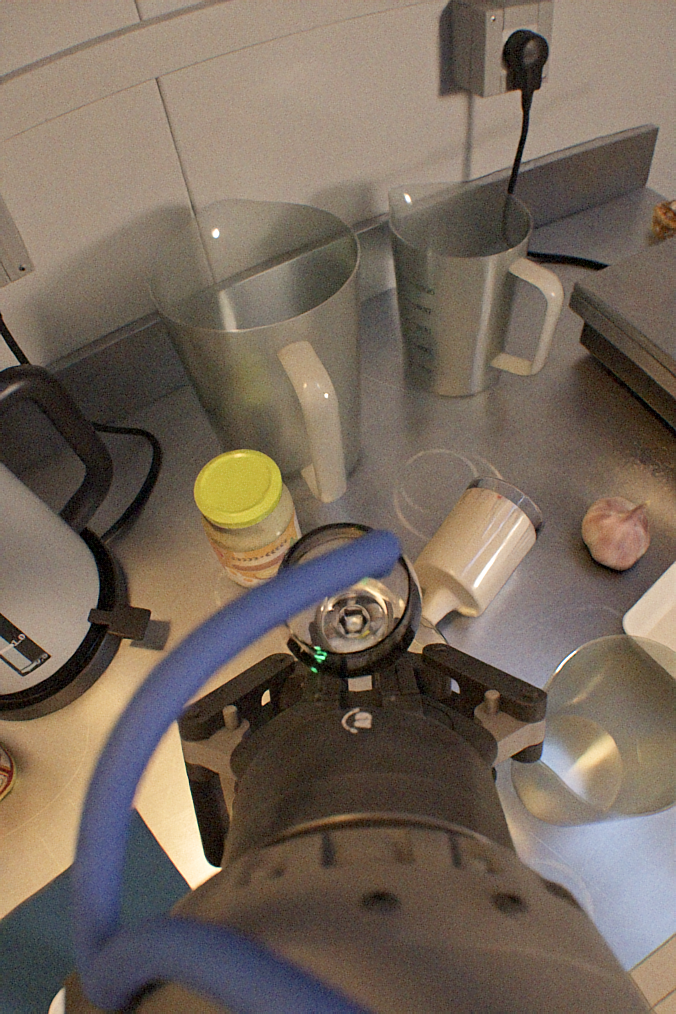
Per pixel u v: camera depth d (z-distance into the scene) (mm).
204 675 84
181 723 209
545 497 524
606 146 674
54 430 601
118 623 466
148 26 374
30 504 423
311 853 101
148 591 524
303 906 87
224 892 99
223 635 86
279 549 461
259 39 416
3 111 369
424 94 540
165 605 515
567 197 711
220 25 395
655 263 545
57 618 439
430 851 99
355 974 71
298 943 79
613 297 524
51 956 372
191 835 414
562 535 503
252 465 443
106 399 608
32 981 362
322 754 148
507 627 468
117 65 385
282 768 150
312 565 98
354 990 69
